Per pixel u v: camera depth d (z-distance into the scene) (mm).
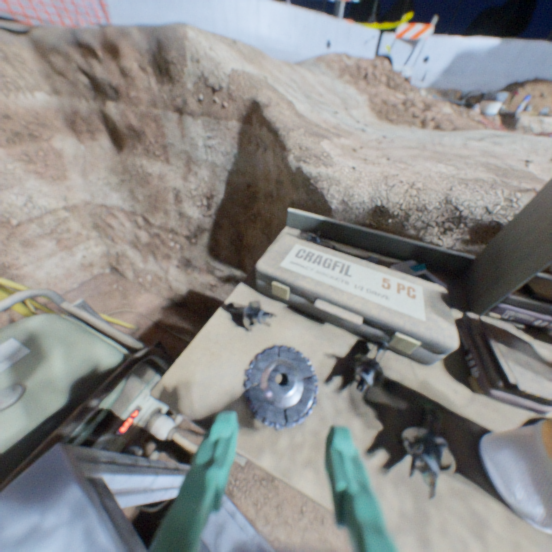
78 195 1393
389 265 439
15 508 168
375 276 313
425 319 257
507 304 330
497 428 227
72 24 2224
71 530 162
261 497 726
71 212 1365
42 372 469
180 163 1085
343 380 253
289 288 305
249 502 715
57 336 537
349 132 931
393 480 189
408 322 252
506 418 235
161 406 676
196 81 832
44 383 453
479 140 997
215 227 1135
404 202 478
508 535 170
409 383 257
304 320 316
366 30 3644
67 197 1351
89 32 963
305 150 561
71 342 529
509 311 331
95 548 157
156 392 229
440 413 220
